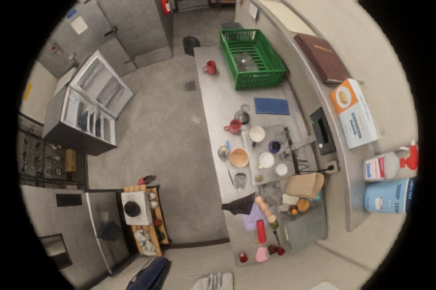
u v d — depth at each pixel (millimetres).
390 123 281
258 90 1145
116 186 1813
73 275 327
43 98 1075
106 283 548
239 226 916
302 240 870
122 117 2056
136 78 2228
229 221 925
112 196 1294
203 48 1264
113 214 1215
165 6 1416
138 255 1249
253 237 895
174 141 1960
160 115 2049
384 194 247
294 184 858
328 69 432
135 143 1957
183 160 1904
